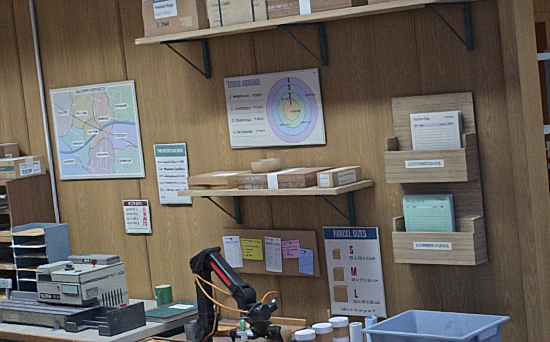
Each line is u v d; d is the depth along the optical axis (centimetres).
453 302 436.4
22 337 505.6
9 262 584.8
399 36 436.9
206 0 471.7
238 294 437.7
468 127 420.3
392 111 441.8
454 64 422.4
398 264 451.3
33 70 588.3
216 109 505.8
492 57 411.6
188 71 514.2
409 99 435.9
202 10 469.9
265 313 433.9
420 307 447.0
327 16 420.7
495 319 411.1
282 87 477.6
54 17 571.6
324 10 424.2
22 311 521.5
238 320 512.2
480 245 419.3
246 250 502.3
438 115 423.6
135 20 532.8
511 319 420.5
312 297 483.2
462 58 419.8
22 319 522.4
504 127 412.1
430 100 429.7
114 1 540.7
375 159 452.0
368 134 452.7
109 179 559.9
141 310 492.0
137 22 532.0
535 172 410.4
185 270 532.5
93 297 509.3
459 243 419.7
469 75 418.8
